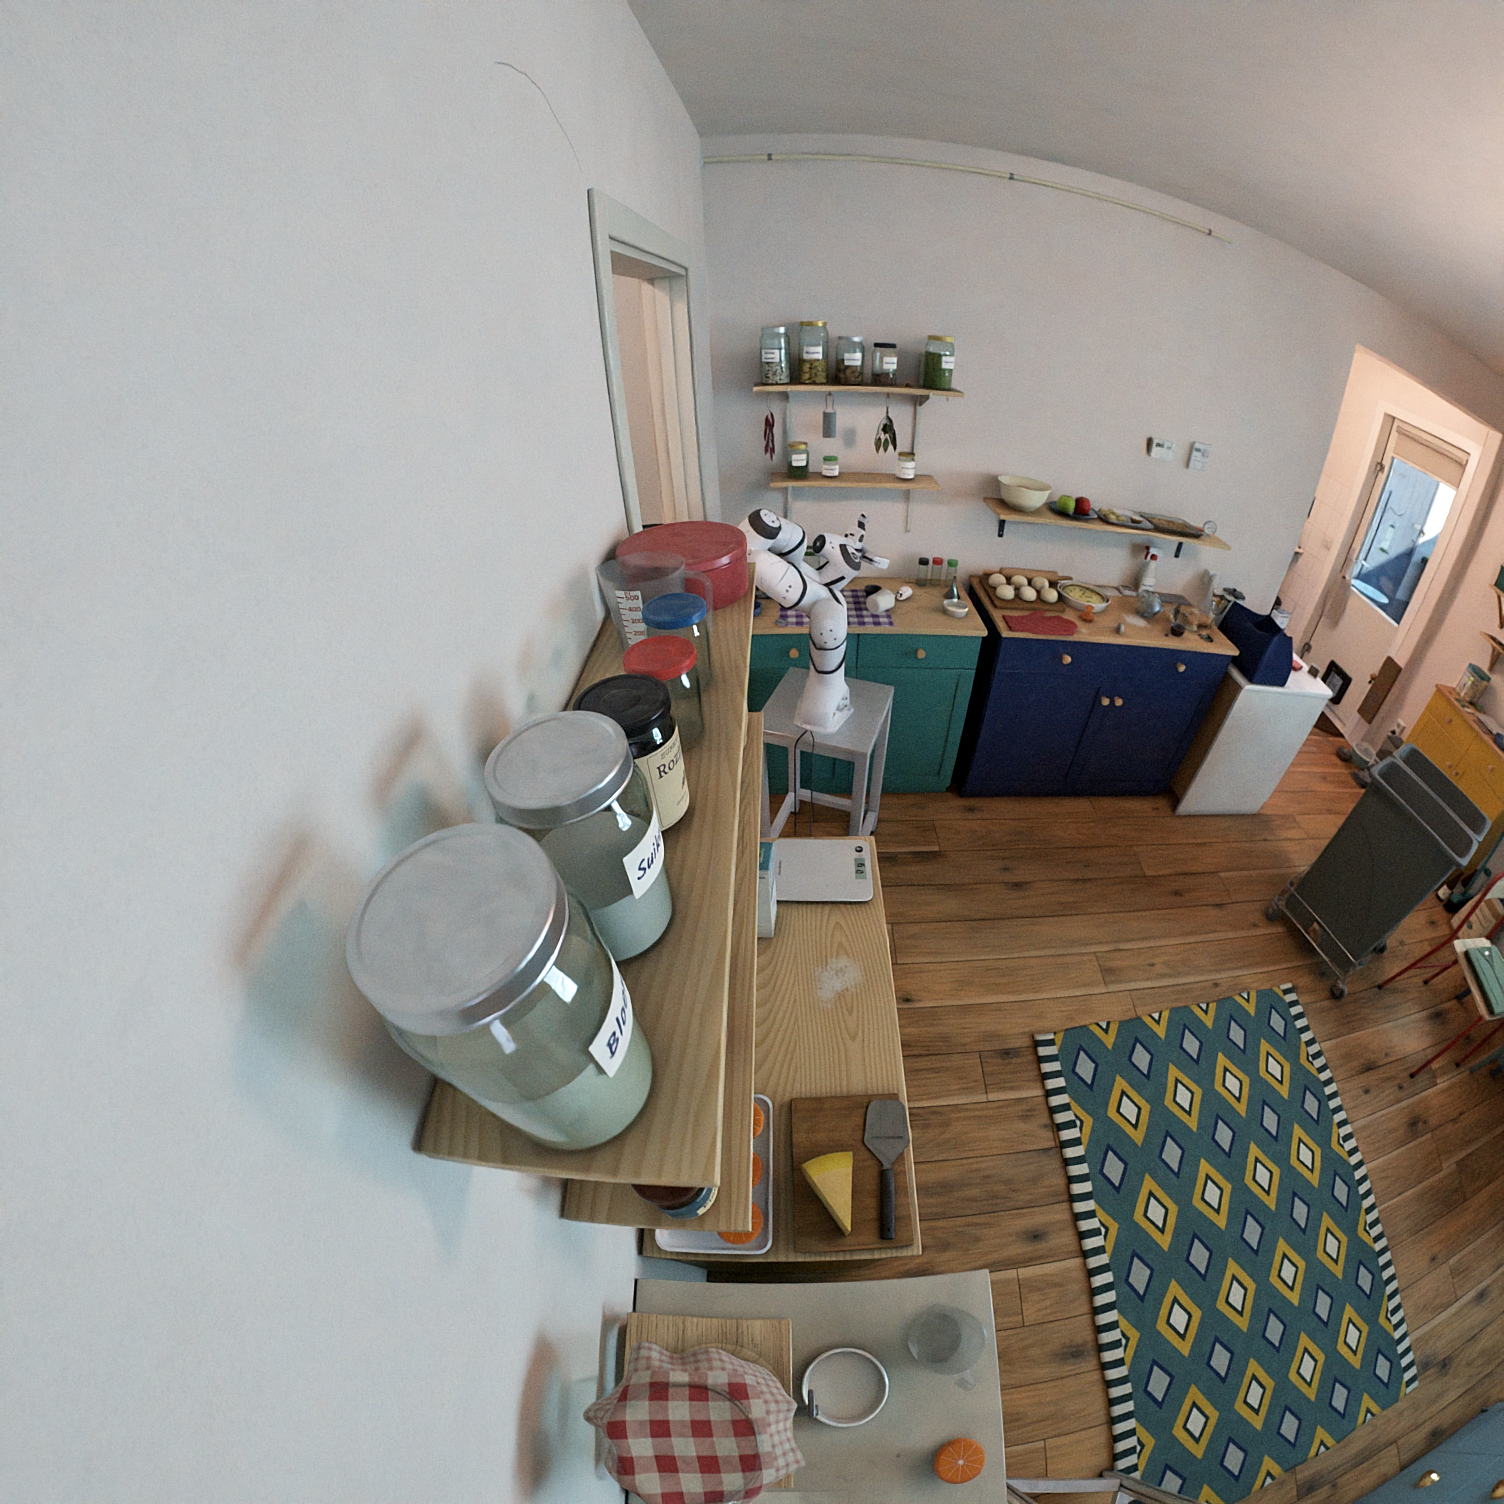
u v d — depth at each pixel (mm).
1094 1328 1244
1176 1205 1459
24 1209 69
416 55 151
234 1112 185
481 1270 369
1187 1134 1615
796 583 1642
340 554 268
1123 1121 1678
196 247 105
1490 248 410
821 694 1872
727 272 1544
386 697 327
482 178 293
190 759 180
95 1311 79
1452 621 2138
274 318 168
